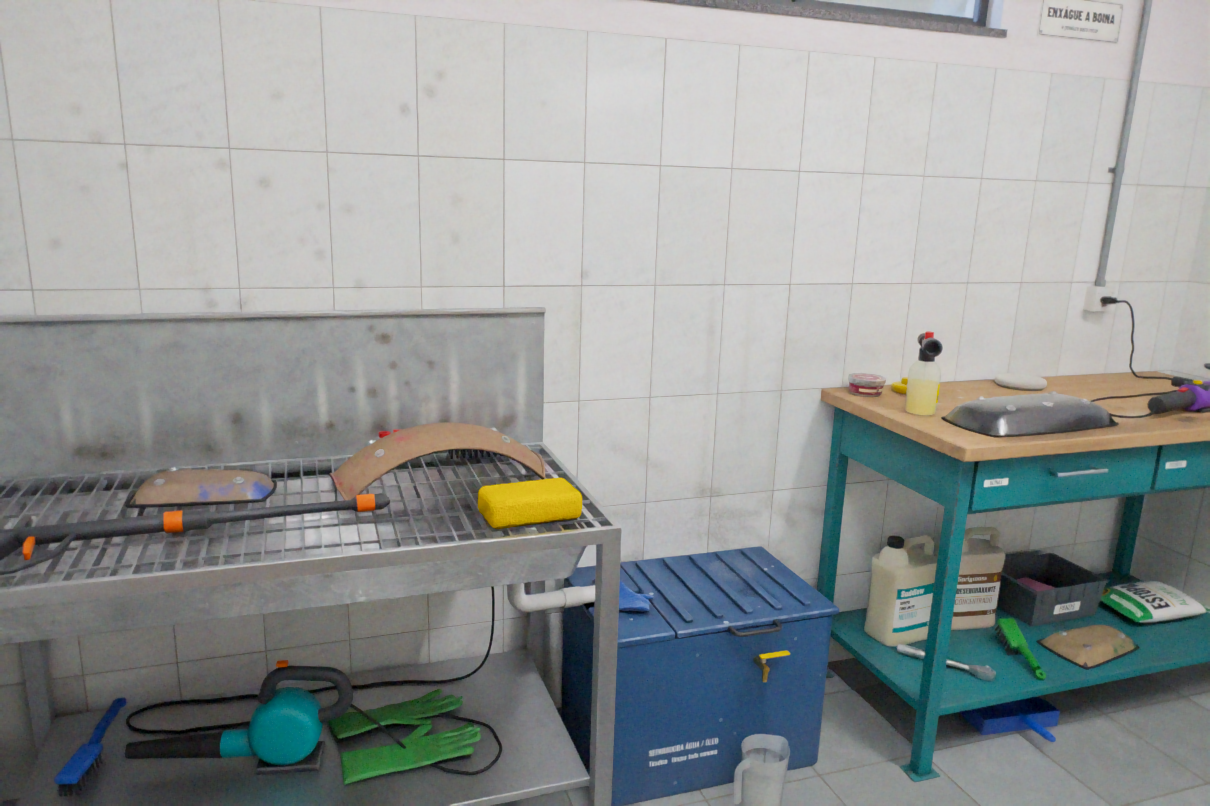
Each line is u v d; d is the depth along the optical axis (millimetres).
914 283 2551
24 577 1450
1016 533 2927
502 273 2148
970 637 2584
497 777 1875
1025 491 2128
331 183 1972
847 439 2483
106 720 1918
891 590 2480
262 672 2198
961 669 2408
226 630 2142
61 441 1904
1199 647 2569
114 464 1950
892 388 2521
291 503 2037
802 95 2291
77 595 1426
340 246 2011
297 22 1872
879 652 2483
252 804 1771
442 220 2071
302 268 1996
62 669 2040
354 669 2276
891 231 2480
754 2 2185
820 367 2515
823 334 2491
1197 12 2648
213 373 1971
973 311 2643
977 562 2573
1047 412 2142
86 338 1871
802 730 2248
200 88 1843
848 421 2474
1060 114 2570
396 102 1974
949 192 2512
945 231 2540
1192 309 2892
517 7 2013
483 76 2021
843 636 2566
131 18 1774
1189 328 2905
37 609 1458
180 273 1917
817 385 2526
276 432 2047
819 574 2650
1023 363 2756
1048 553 2908
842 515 2588
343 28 1903
